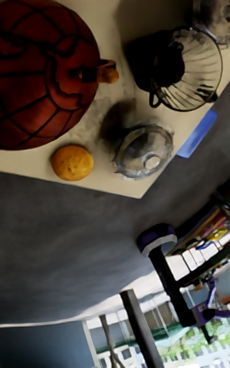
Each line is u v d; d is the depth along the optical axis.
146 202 1.795
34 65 0.067
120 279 3.637
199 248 3.034
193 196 2.026
